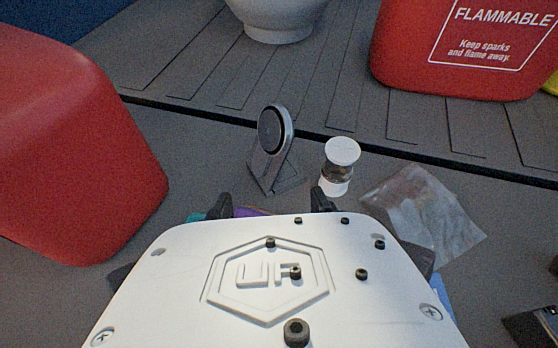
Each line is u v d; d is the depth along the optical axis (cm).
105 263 36.1
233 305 6.8
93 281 34.7
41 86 22.9
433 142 50.0
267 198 42.3
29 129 21.9
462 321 32.0
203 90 59.4
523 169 46.2
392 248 9.1
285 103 56.2
